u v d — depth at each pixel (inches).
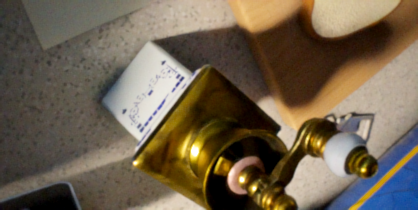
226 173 8.71
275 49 13.84
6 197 12.48
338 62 15.11
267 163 9.62
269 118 10.60
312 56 14.54
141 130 10.61
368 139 18.24
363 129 17.90
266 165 9.65
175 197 15.00
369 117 17.56
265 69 14.20
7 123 11.85
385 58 16.06
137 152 9.60
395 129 18.83
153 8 12.60
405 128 19.13
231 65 14.28
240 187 8.82
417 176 16.47
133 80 12.13
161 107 10.57
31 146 12.35
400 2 14.82
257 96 15.10
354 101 17.16
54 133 12.52
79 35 11.96
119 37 12.46
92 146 13.15
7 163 12.19
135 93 11.69
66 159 12.93
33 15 11.23
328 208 17.71
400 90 18.17
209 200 8.66
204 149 9.06
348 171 7.42
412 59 17.92
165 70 11.32
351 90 15.80
